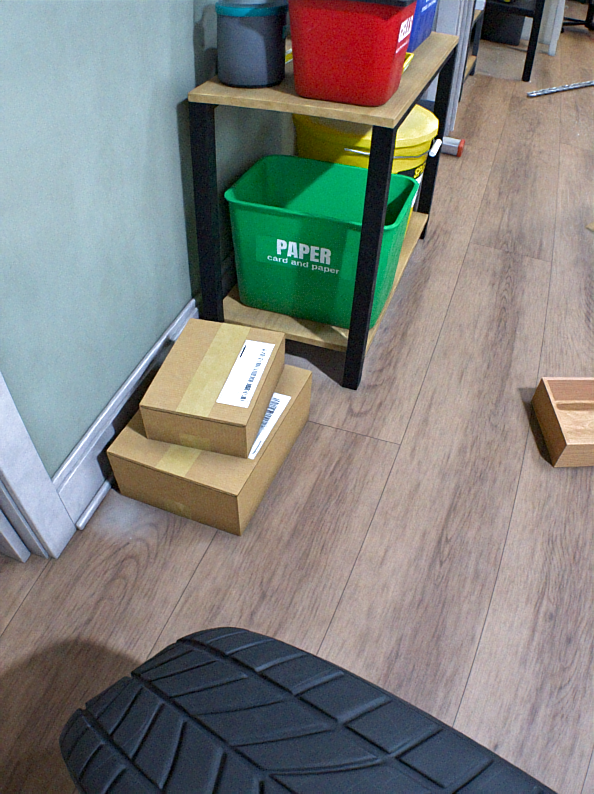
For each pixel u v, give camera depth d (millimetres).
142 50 812
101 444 1081
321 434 1241
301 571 1037
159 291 1149
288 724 353
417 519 1112
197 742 356
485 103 2553
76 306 909
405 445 1226
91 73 732
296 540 1079
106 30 717
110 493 1131
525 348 1428
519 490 1156
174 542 1068
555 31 3217
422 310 1507
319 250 1177
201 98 925
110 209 905
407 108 928
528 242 1743
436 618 979
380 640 952
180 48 901
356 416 1274
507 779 306
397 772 310
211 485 987
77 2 639
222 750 349
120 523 1089
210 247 1157
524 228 1796
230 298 1378
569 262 1685
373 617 981
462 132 2284
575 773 778
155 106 908
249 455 1029
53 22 620
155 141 950
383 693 379
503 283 1597
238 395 998
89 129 781
